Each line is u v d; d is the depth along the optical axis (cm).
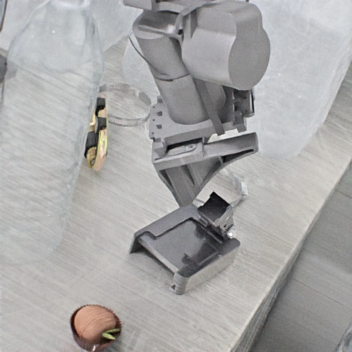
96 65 131.0
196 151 92.5
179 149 93.5
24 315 95.7
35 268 100.7
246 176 121.3
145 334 97.9
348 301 164.0
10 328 94.1
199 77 86.0
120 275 103.1
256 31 83.6
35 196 108.8
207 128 92.0
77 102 123.8
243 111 92.8
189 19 83.7
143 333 97.9
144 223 110.1
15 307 96.2
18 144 114.7
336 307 165.7
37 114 119.9
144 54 88.9
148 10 84.8
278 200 119.4
